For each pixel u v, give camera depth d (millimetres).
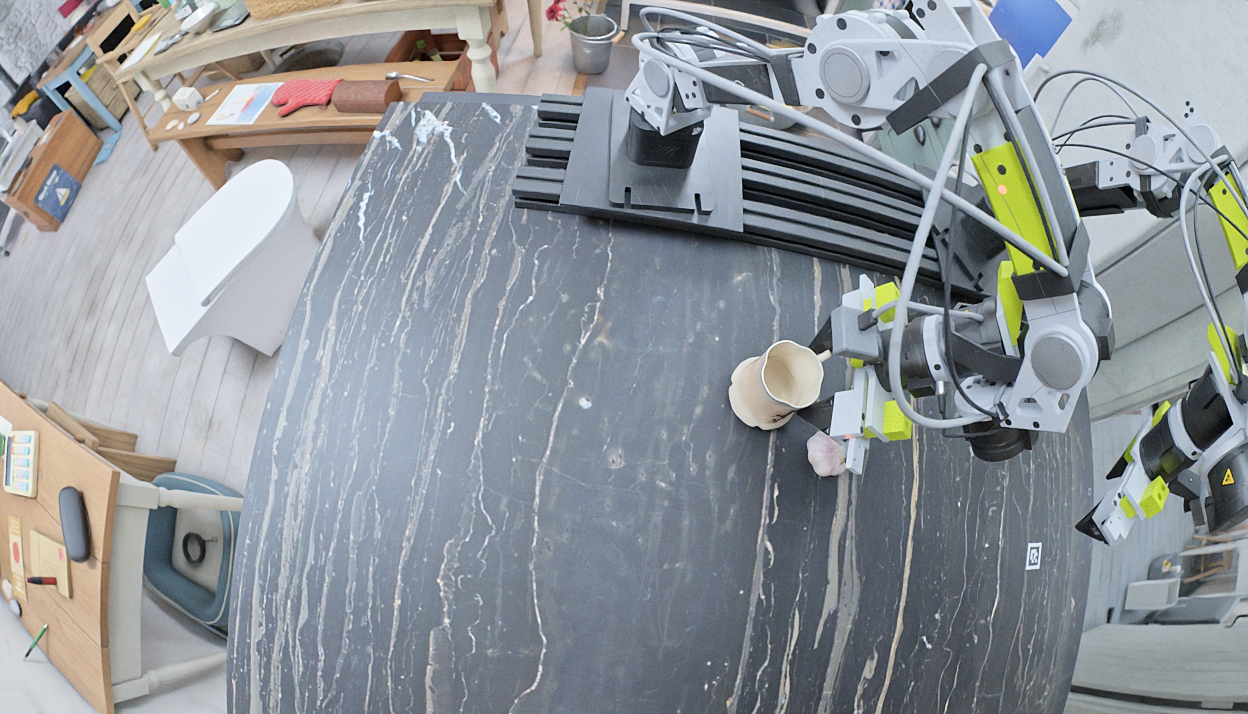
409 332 529
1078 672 649
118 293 1458
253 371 1355
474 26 1058
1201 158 111
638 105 485
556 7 1504
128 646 493
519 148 626
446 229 578
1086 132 515
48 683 287
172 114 1247
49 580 392
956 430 494
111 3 1354
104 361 1341
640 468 482
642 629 423
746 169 580
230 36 967
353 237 574
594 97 605
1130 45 310
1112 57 374
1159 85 271
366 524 452
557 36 1944
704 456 486
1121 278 529
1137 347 694
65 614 401
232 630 391
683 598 434
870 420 329
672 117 481
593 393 509
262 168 1124
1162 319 558
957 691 367
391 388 506
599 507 467
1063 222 171
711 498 471
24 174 1245
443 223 581
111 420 1255
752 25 2052
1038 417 216
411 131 641
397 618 418
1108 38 365
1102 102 445
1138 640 595
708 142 579
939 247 538
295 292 1317
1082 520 252
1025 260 190
